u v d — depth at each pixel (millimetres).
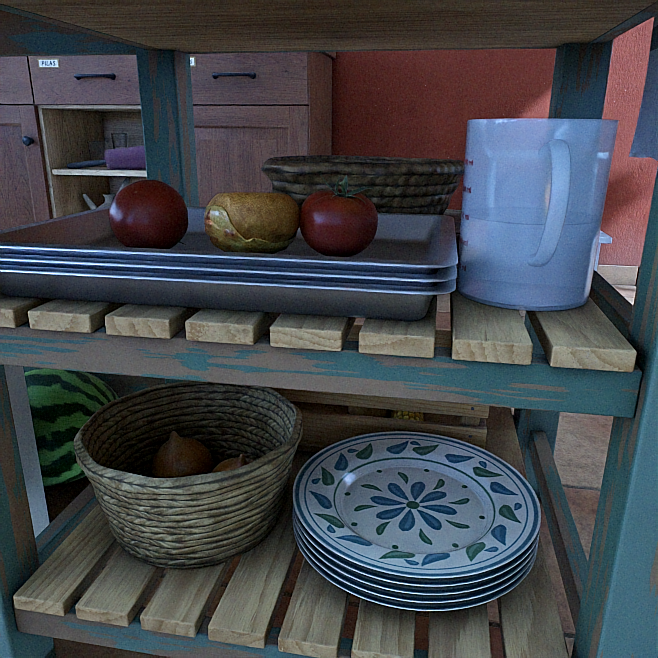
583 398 410
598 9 541
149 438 732
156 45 800
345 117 2299
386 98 2250
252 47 812
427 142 2272
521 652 508
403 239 639
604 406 409
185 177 907
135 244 560
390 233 642
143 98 871
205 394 755
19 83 2048
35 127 2087
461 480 683
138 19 610
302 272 423
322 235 529
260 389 740
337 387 441
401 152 2301
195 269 436
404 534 591
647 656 451
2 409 548
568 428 1186
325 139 2210
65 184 2246
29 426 767
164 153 891
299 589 576
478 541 567
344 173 683
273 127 1943
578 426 1194
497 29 652
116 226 554
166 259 455
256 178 2002
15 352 484
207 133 1989
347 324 446
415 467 709
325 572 566
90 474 565
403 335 414
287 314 458
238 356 448
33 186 2159
